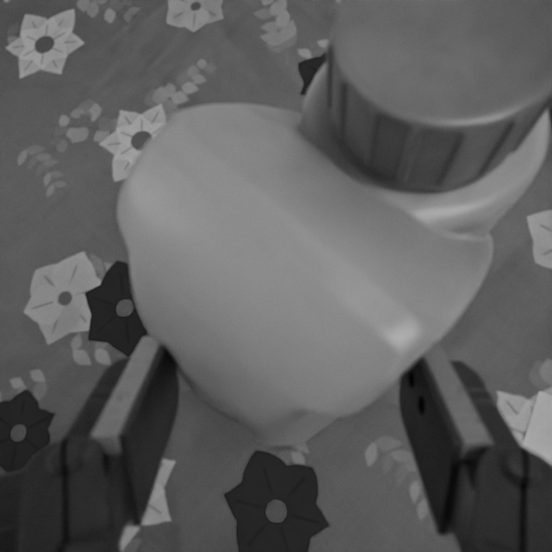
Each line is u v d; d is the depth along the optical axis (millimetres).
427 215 101
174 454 290
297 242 81
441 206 101
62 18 394
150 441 101
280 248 81
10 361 318
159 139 90
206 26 375
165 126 91
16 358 318
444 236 102
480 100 79
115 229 336
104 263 330
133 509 93
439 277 85
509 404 275
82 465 79
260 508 276
